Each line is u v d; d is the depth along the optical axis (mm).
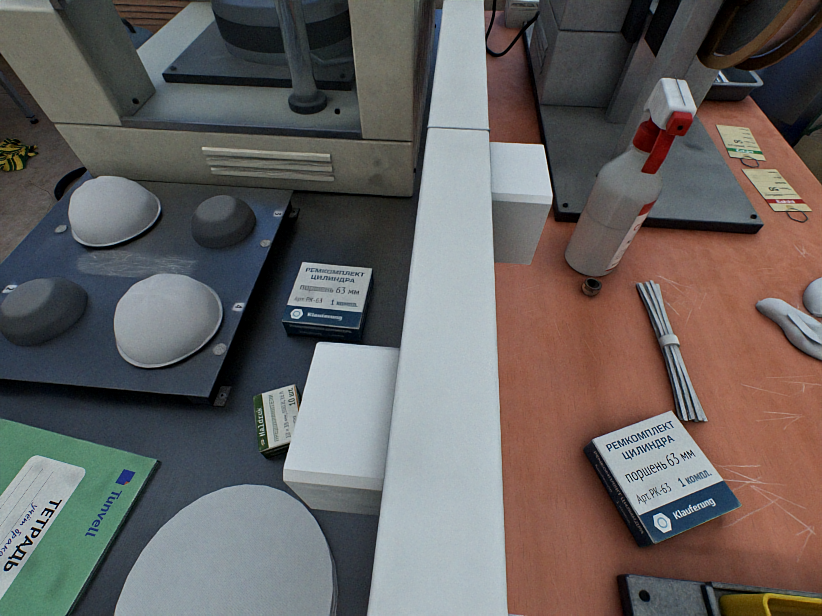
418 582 143
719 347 500
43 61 542
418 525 154
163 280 448
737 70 879
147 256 543
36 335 456
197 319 448
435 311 212
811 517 389
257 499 387
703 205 626
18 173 1983
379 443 186
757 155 737
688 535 380
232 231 547
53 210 650
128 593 344
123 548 374
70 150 2098
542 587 356
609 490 396
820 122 1182
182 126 600
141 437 434
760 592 331
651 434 405
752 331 514
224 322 480
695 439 433
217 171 656
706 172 676
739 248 600
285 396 434
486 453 169
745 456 422
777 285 558
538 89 819
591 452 410
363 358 212
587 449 416
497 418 179
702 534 380
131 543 376
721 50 489
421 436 174
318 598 342
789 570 364
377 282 562
